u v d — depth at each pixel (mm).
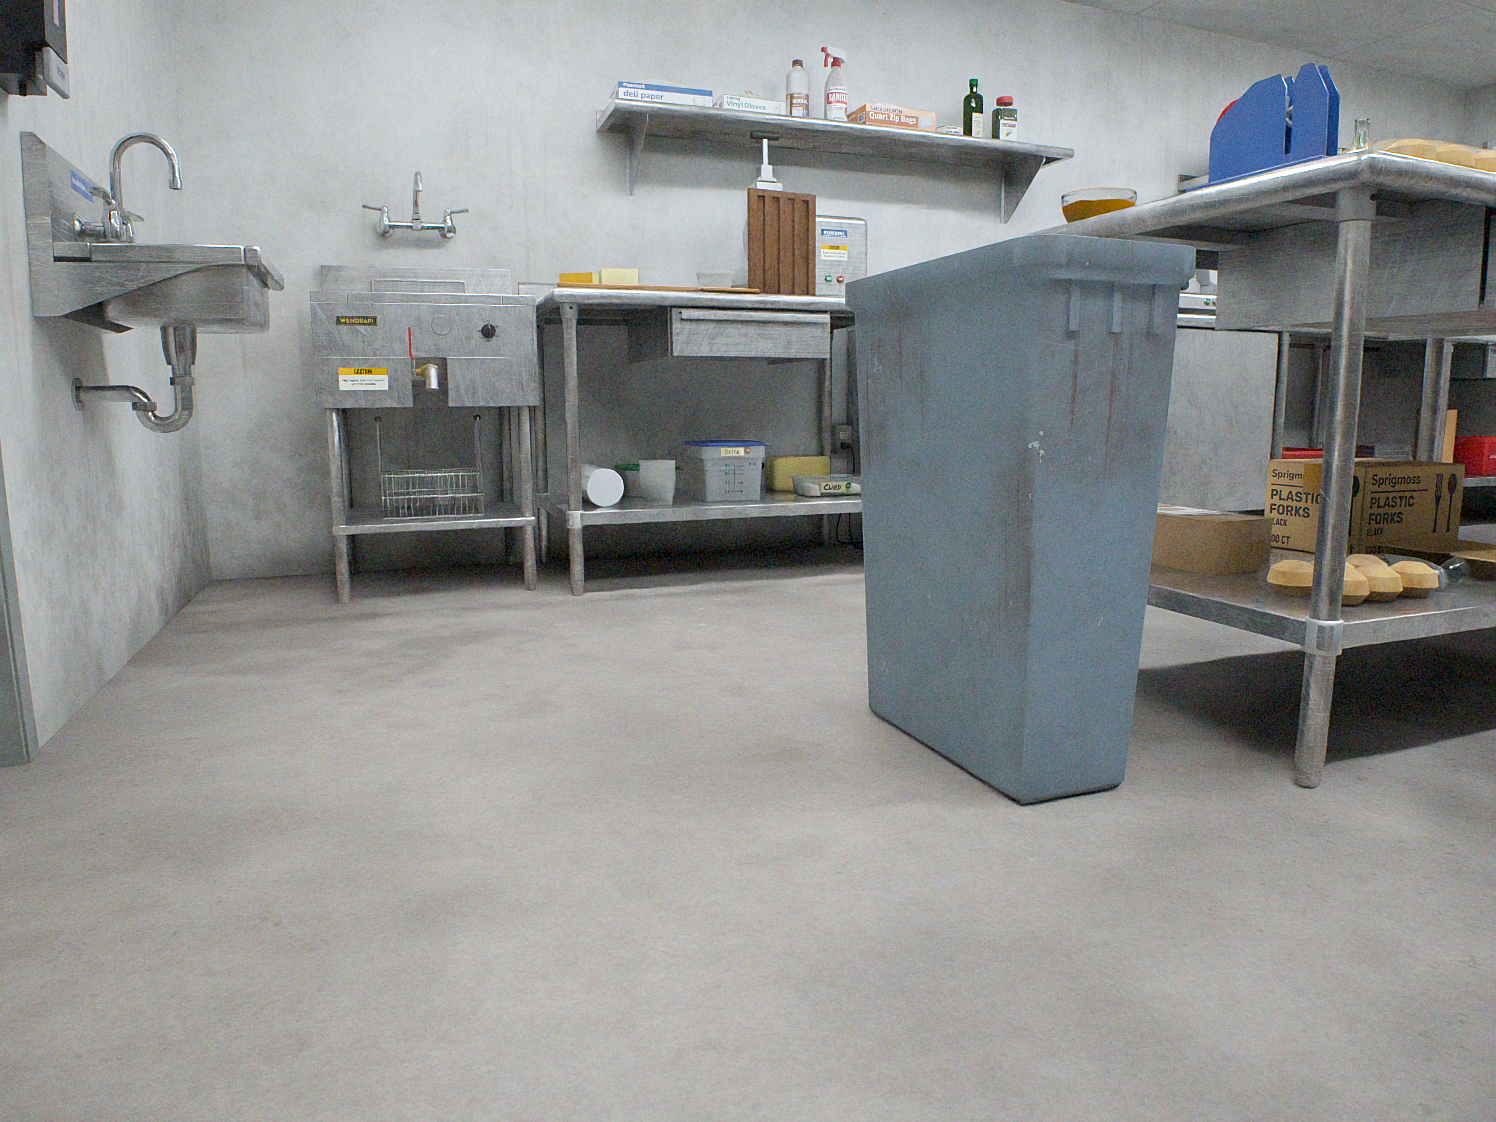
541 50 3259
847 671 2034
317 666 2083
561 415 3475
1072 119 4013
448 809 1336
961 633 1429
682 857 1193
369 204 3151
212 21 2906
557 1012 880
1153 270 1209
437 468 3356
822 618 2545
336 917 1043
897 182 3784
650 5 3358
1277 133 1364
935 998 898
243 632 2403
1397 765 1457
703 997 904
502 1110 750
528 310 2797
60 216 1674
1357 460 2046
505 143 3267
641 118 3226
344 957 965
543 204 3342
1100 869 1148
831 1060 812
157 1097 751
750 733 1651
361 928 1022
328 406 2651
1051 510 1246
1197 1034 833
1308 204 1394
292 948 979
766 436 3756
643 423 3583
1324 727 1355
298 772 1468
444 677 1998
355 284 3149
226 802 1350
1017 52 3878
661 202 3481
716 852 1207
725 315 2849
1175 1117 732
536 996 904
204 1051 811
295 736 1632
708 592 2909
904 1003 891
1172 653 2156
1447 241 1414
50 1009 861
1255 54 4297
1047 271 1172
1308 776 1372
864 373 1631
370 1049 822
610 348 3499
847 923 1036
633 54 3365
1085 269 1179
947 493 1425
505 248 3321
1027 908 1061
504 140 3264
